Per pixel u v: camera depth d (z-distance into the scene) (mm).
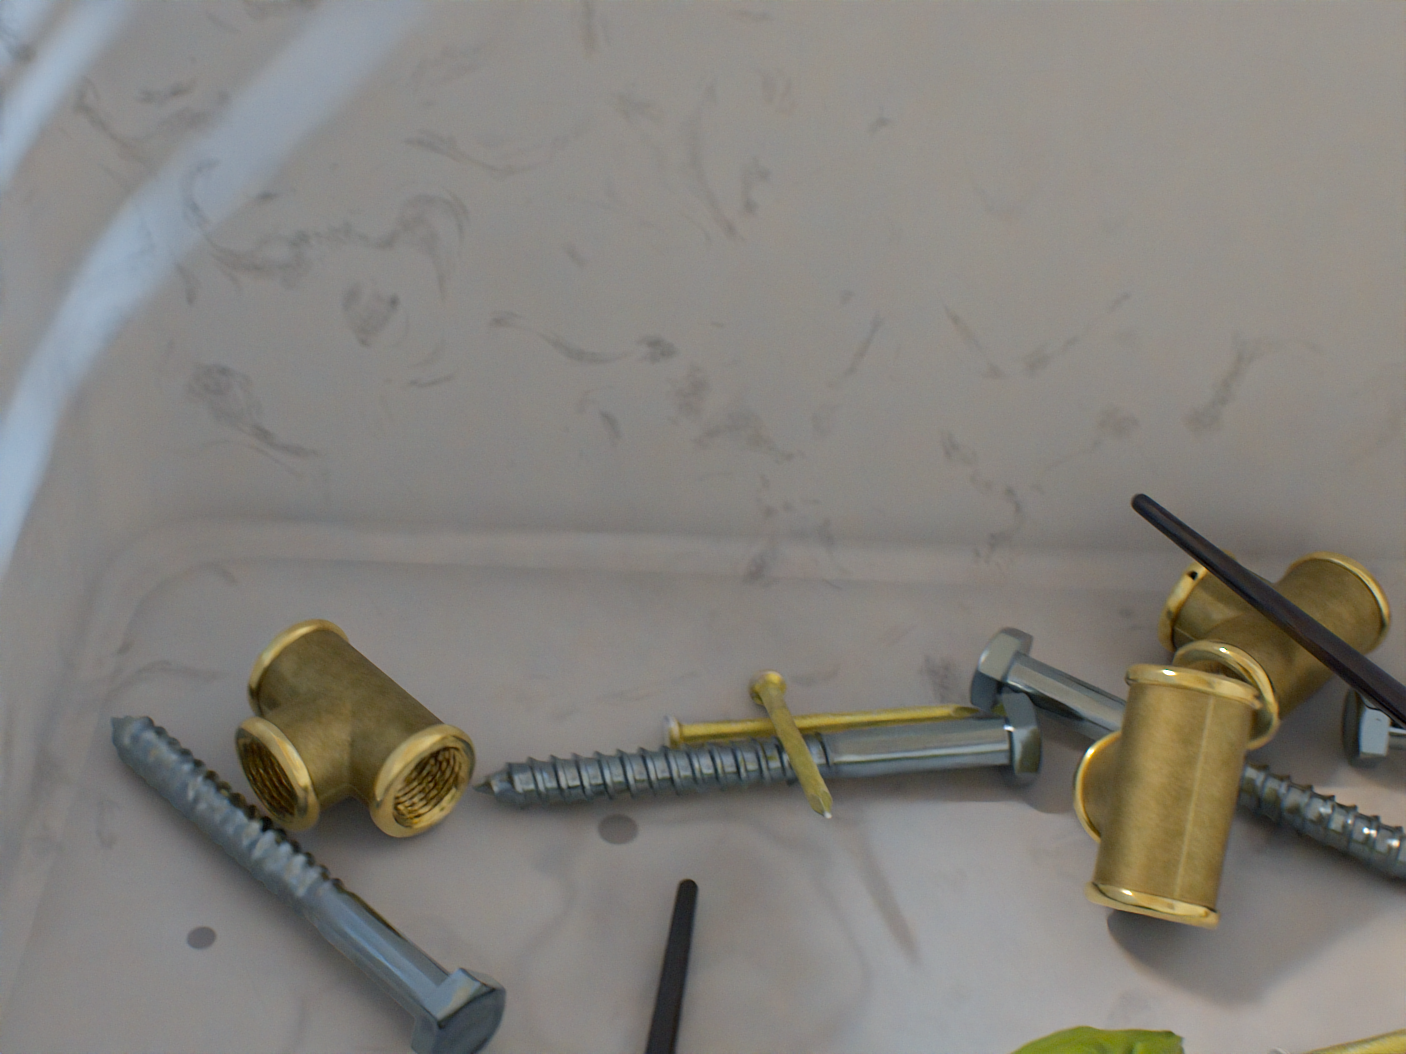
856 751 485
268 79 488
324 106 491
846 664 526
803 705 515
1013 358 519
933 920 464
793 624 537
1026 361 519
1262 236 496
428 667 525
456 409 536
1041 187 492
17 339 481
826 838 482
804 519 550
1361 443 527
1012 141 486
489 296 517
